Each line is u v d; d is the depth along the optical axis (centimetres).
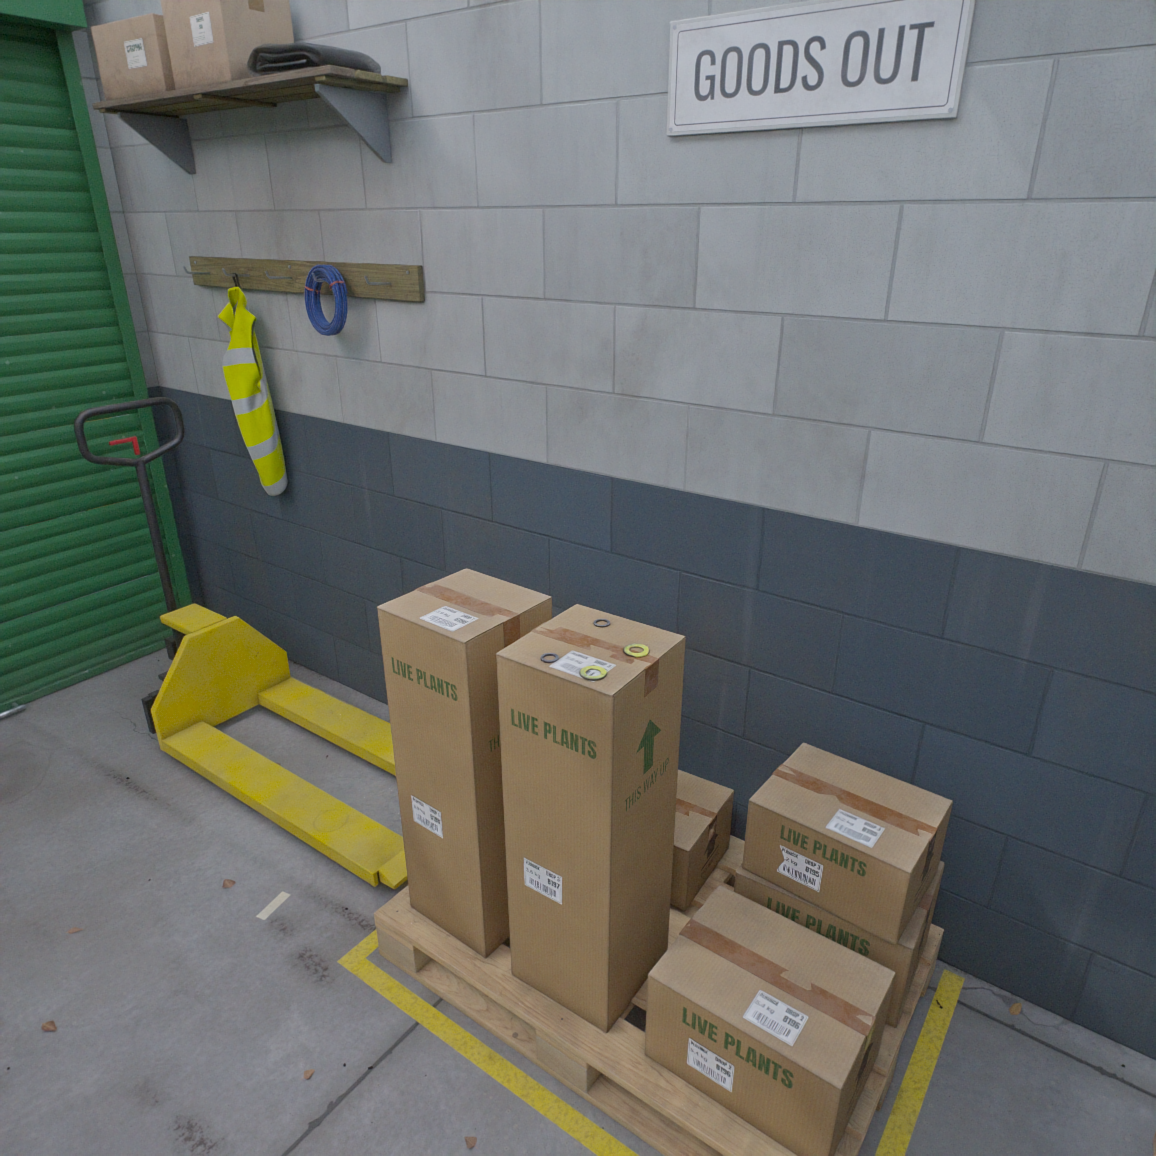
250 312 294.2
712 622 220.0
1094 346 149.9
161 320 330.3
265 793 261.7
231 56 222.6
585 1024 179.8
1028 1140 171.0
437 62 213.0
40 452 311.9
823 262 172.9
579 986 177.6
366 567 303.5
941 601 181.8
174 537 360.2
